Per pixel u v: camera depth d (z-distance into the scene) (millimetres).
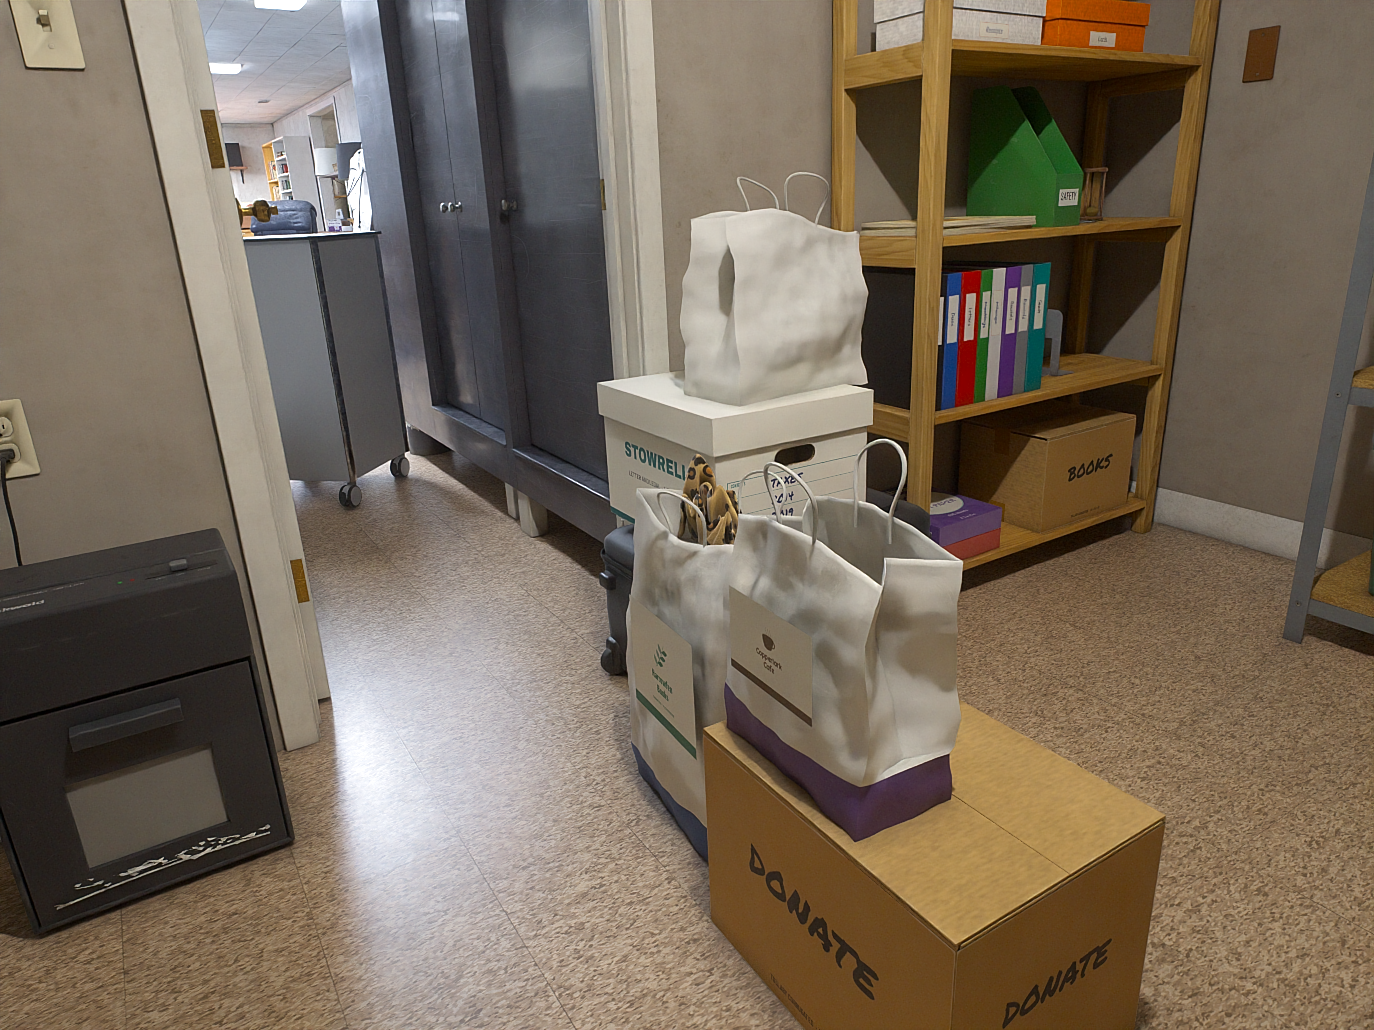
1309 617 1995
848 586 875
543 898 1283
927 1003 846
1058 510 2287
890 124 2067
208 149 1482
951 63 1899
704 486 1308
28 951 1230
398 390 3279
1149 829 929
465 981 1151
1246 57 2152
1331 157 2053
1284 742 1561
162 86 1313
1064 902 873
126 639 1208
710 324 1564
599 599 2245
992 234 1888
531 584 2352
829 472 1591
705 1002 1106
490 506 2982
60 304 1325
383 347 3181
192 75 1382
